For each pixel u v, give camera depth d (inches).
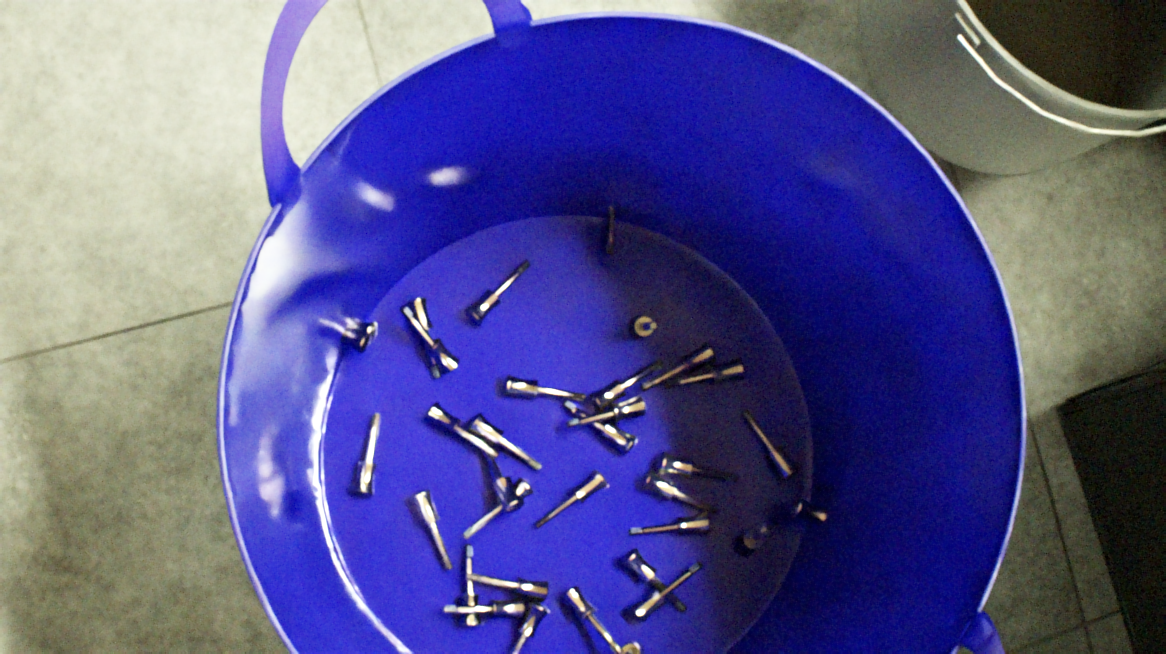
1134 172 49.85
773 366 47.95
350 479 46.88
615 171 45.72
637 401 47.04
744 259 47.11
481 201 46.55
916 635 36.34
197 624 45.94
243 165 49.18
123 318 47.99
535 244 48.65
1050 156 46.38
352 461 47.01
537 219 48.83
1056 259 49.11
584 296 48.32
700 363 47.44
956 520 37.57
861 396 44.06
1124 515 44.83
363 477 46.37
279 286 38.74
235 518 34.47
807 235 43.47
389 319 48.01
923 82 46.12
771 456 46.84
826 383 46.13
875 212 40.04
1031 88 40.97
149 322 47.98
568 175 46.09
